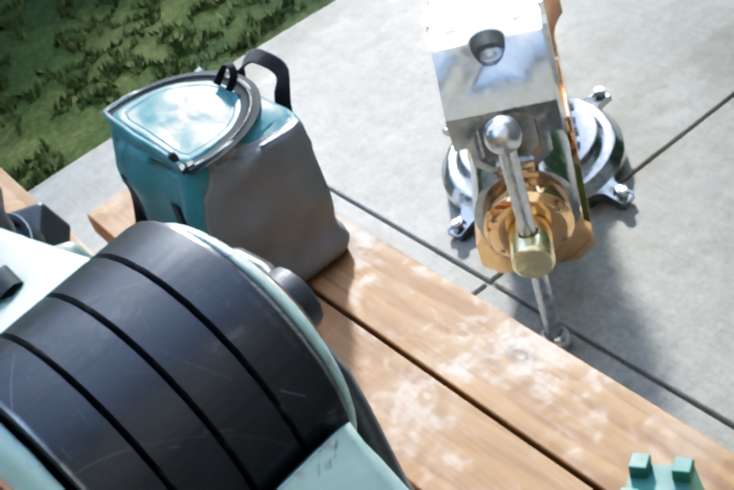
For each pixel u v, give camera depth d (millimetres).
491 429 1354
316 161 1580
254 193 1537
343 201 2551
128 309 222
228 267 228
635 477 1150
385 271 1620
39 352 219
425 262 2324
